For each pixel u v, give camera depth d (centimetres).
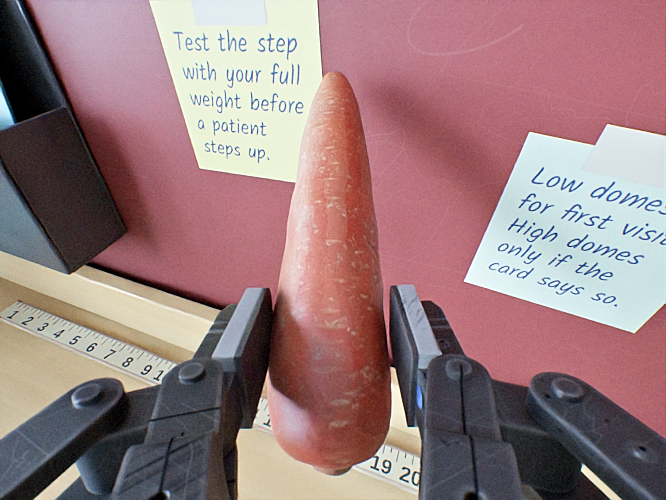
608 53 14.0
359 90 18.5
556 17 13.9
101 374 37.4
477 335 26.0
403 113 18.4
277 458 31.3
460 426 6.0
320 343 10.0
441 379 7.1
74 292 41.7
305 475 30.3
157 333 39.9
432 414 6.3
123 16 20.8
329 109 14.5
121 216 33.5
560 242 19.4
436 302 25.5
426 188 20.4
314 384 9.6
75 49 23.5
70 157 27.7
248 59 19.6
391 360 31.7
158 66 22.0
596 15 13.5
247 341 8.7
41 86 26.1
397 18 15.9
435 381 7.0
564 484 6.7
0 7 23.0
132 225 33.7
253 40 18.8
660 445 5.5
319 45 17.8
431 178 19.9
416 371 8.2
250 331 9.0
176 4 19.1
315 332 10.1
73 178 28.3
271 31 18.2
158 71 22.2
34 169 25.5
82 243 30.3
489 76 16.0
